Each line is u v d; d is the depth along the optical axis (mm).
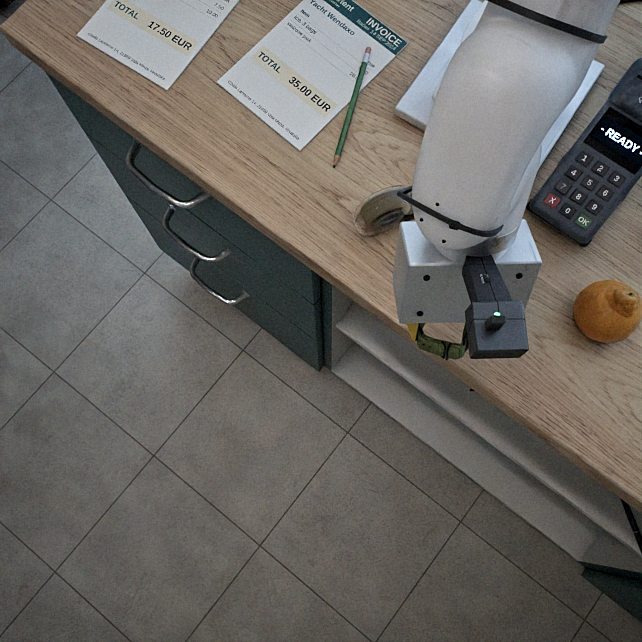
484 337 548
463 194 501
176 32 933
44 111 1933
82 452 1682
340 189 871
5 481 1667
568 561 1597
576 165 808
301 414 1697
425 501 1637
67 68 923
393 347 1246
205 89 912
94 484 1661
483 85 445
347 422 1690
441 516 1628
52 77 1032
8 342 1759
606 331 766
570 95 470
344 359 1611
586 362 806
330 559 1606
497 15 462
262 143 890
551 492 1524
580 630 1559
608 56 914
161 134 895
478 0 940
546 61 440
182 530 1629
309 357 1539
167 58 923
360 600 1582
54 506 1650
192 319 1767
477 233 516
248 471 1663
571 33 441
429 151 499
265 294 1291
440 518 1626
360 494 1644
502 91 442
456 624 1566
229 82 912
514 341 548
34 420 1705
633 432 784
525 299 653
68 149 1901
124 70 921
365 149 885
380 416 1692
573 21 440
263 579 1597
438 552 1607
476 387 820
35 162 1892
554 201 814
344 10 938
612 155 796
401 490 1645
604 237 847
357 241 852
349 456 1668
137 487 1657
